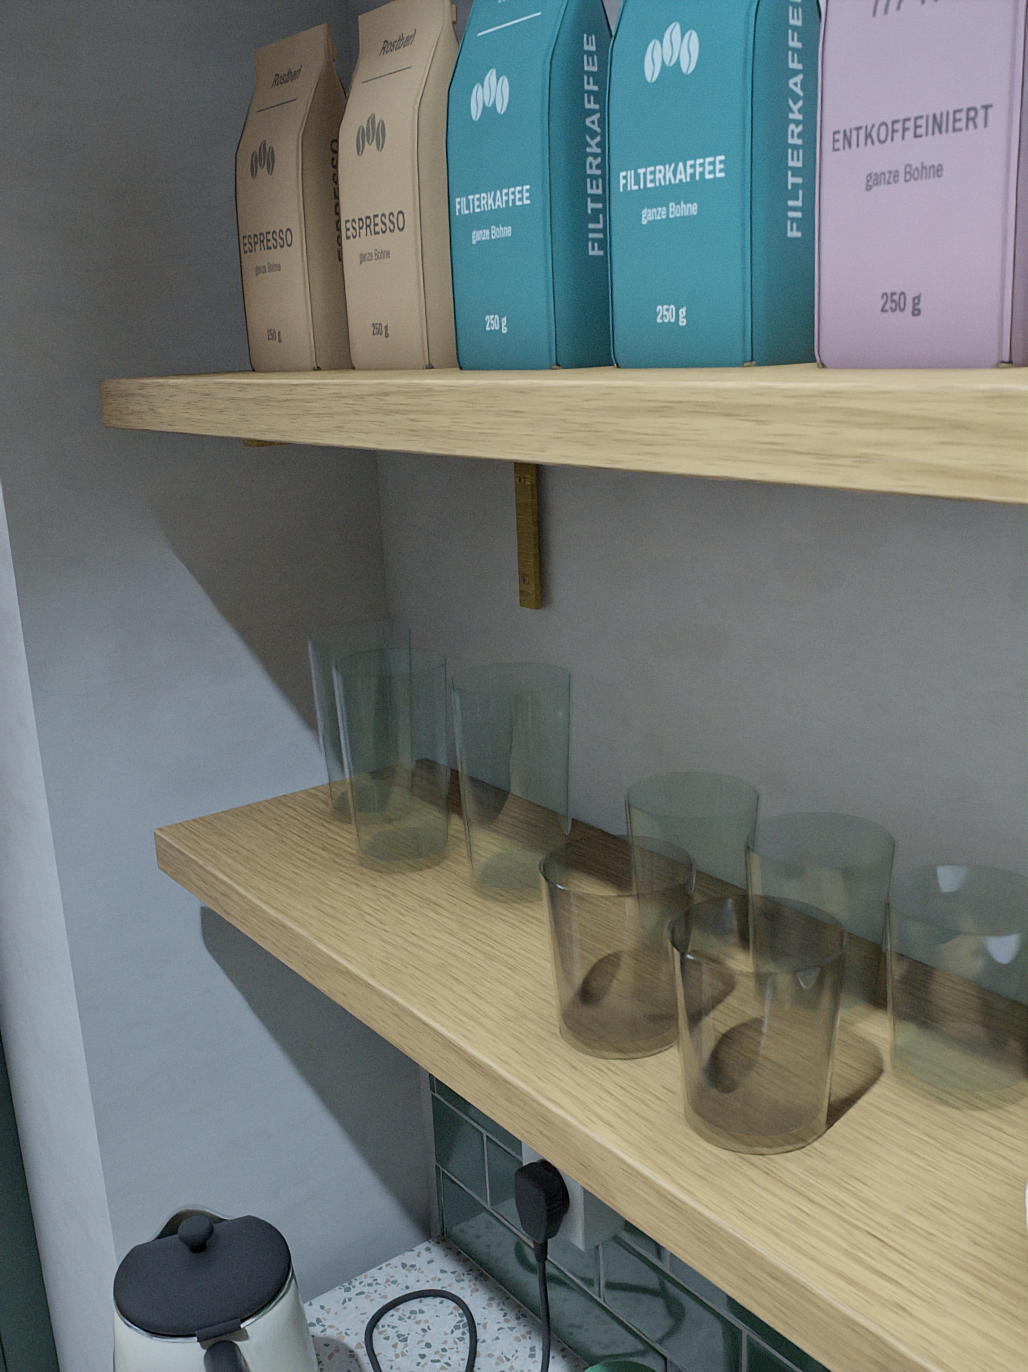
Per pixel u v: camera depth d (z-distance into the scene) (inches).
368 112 28.59
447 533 39.47
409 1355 42.60
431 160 27.63
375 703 43.63
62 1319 50.58
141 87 35.26
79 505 36.42
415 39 27.92
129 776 38.84
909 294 17.83
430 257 28.08
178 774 39.79
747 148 20.43
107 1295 43.63
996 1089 23.08
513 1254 44.20
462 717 40.80
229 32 36.41
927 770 26.92
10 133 33.49
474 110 24.67
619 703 34.51
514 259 24.47
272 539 40.21
